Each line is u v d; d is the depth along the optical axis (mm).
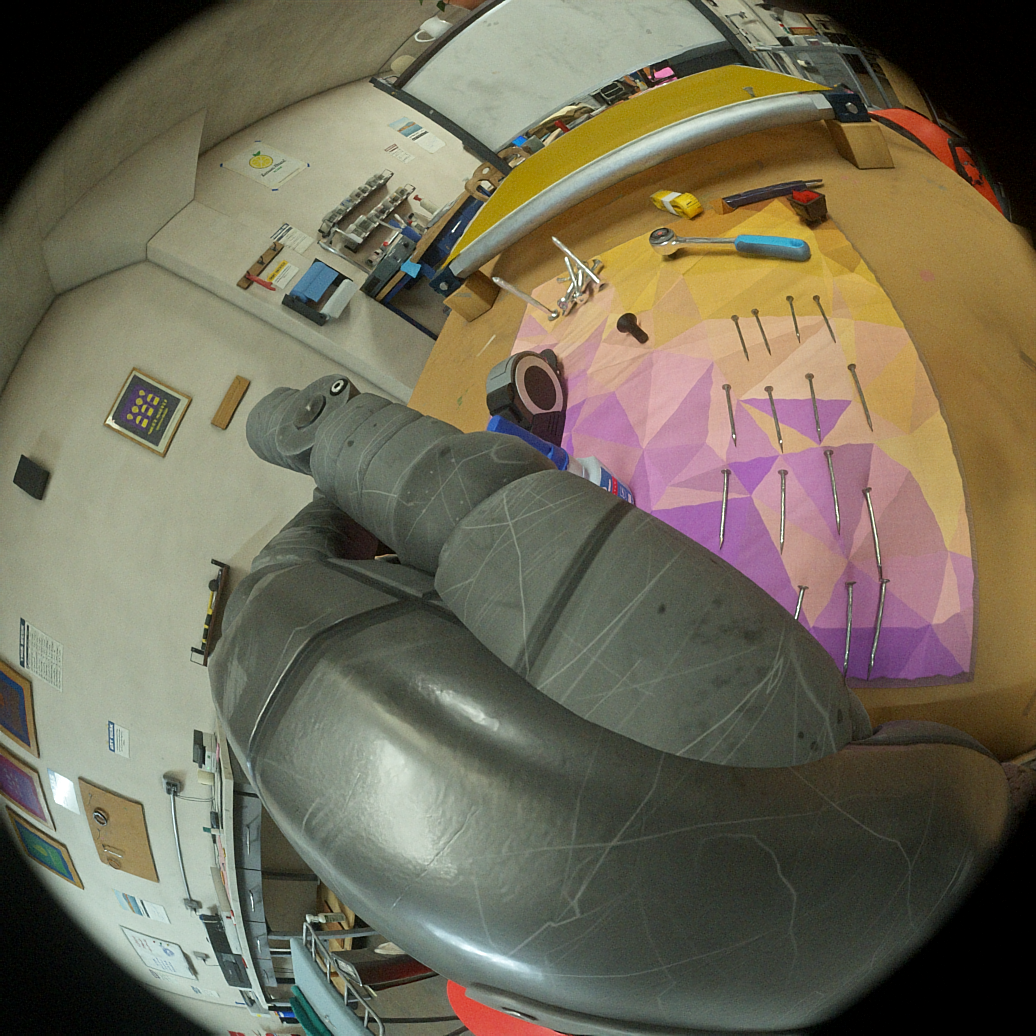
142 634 1150
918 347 107
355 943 1161
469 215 2027
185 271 1191
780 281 195
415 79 486
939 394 95
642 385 265
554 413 304
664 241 266
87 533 961
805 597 140
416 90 529
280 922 1099
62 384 767
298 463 55
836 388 152
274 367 1727
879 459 125
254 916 680
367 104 1864
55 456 788
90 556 968
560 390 314
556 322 390
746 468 186
